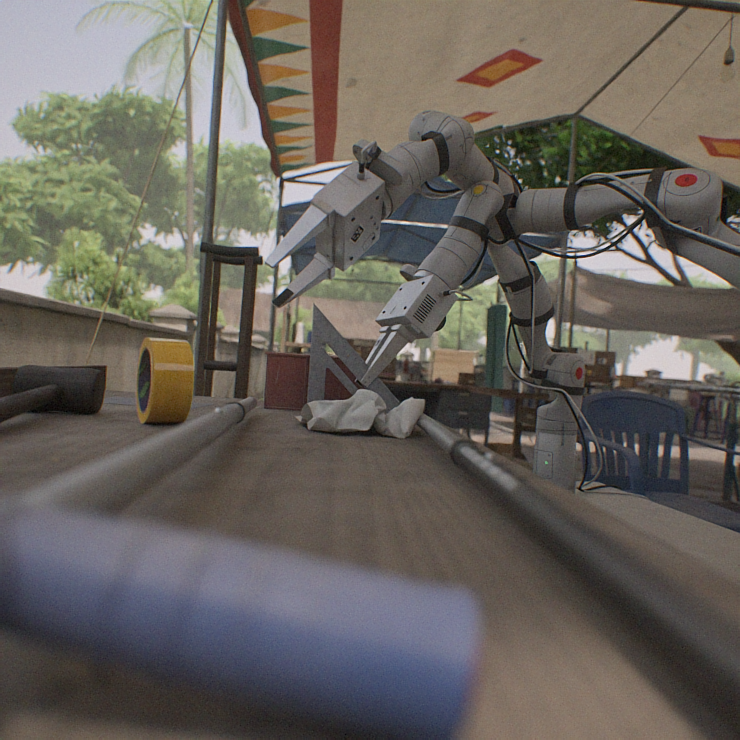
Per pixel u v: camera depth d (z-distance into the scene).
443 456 0.613
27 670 0.163
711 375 15.917
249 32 3.037
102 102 21.978
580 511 0.404
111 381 3.487
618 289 9.782
